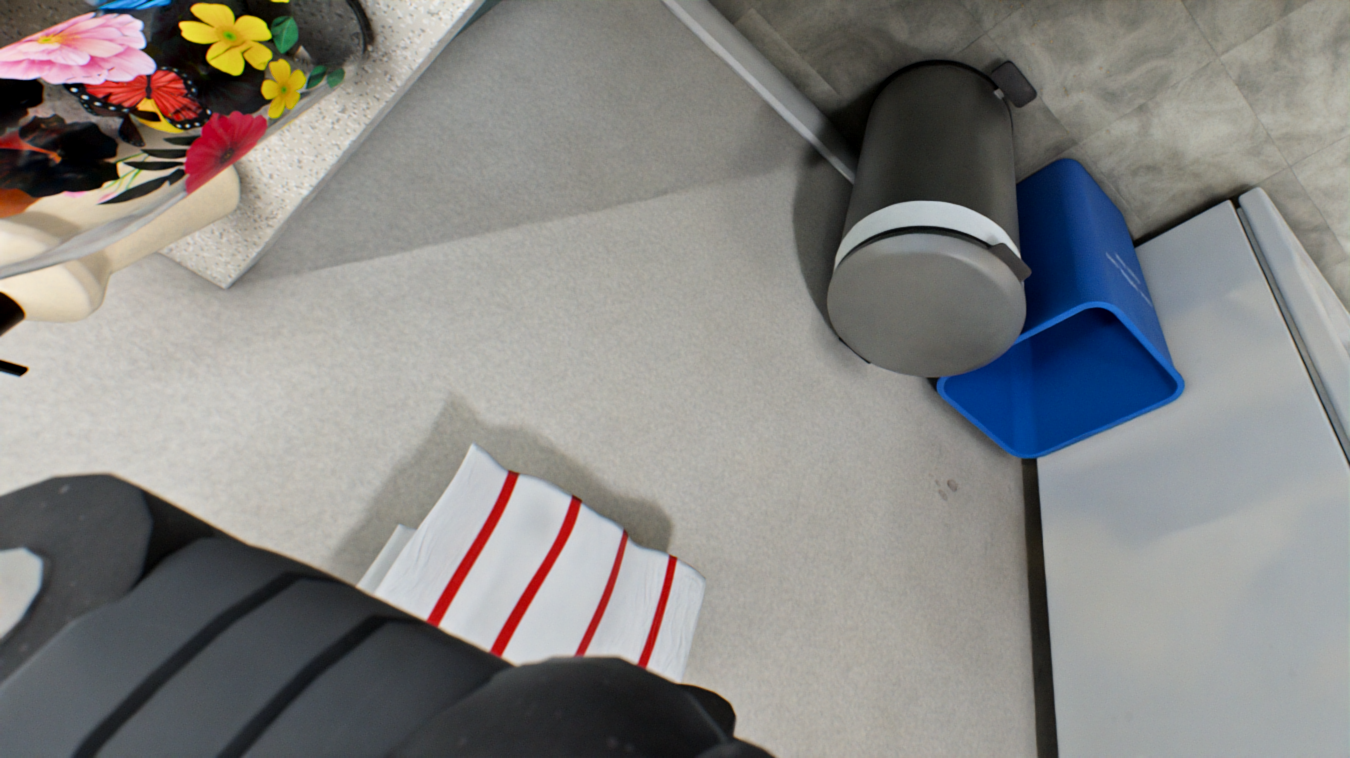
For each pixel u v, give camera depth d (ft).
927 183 3.688
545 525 2.099
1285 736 2.965
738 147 4.154
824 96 4.942
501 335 2.547
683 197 3.601
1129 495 4.126
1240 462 3.827
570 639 1.990
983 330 3.598
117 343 1.790
